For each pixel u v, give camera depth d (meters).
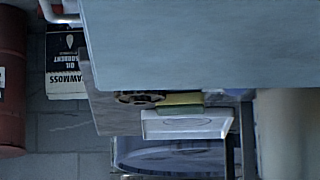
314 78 1.137
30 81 3.762
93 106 1.610
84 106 3.712
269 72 1.108
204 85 1.187
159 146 2.032
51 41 3.640
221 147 1.966
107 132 1.894
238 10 0.851
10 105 3.330
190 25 0.905
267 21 0.886
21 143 3.366
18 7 3.440
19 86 3.387
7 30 3.371
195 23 0.898
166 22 0.896
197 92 1.470
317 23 0.889
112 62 1.064
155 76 1.137
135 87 1.203
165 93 1.431
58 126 3.711
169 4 0.836
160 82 1.171
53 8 3.396
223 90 1.338
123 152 2.164
